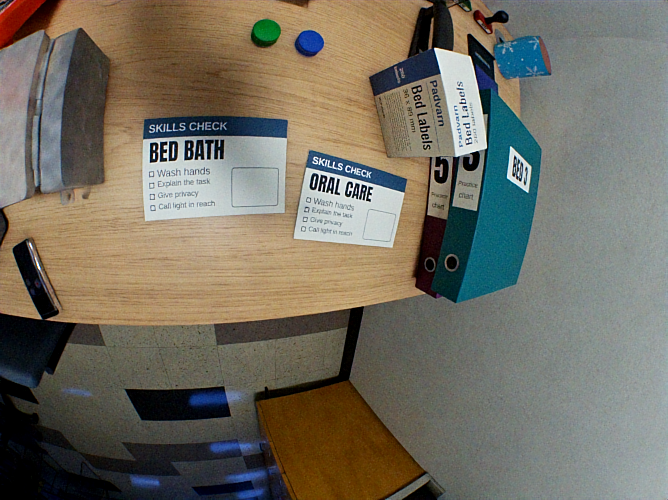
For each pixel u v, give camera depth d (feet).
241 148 0.707
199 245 0.732
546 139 1.393
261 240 0.829
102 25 0.317
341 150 0.873
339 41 0.735
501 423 1.606
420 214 1.149
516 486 1.114
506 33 1.209
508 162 0.902
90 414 2.288
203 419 3.531
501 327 1.854
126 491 2.773
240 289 0.838
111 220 0.564
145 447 2.998
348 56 0.770
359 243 1.013
